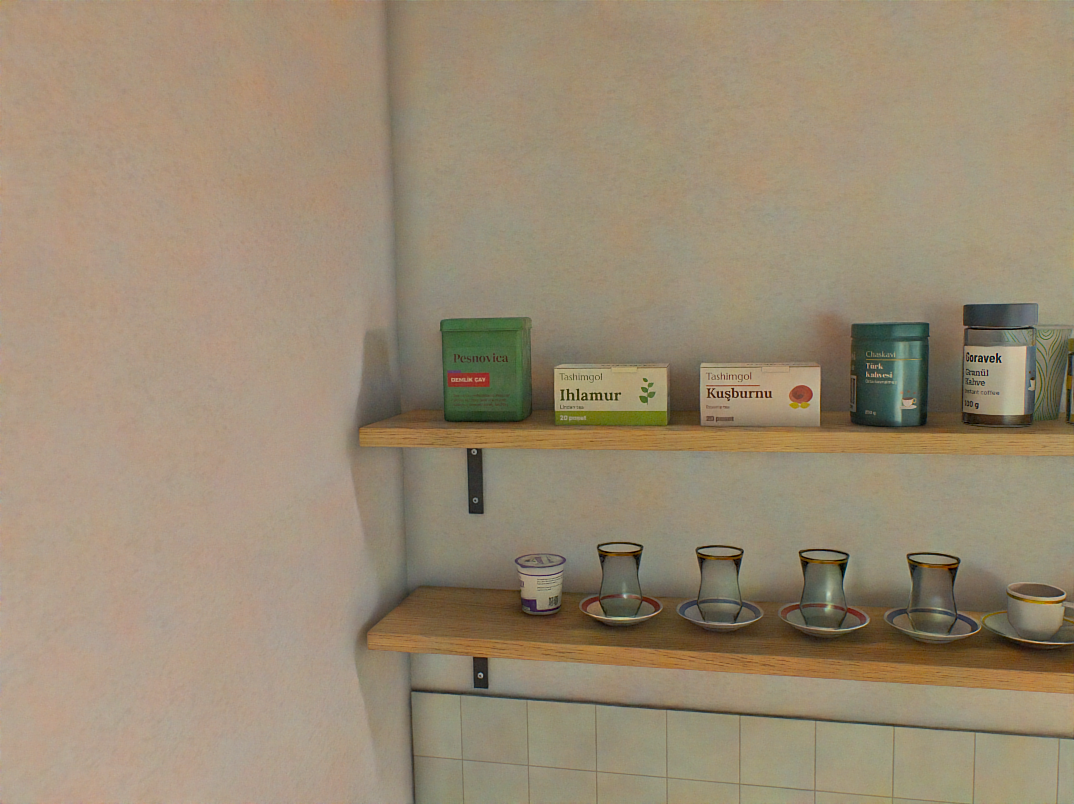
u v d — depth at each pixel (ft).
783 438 3.434
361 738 3.997
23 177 2.114
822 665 3.493
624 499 4.266
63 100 2.238
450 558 4.479
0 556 2.052
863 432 3.374
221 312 2.917
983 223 3.822
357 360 3.944
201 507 2.812
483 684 4.488
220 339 2.912
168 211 2.647
